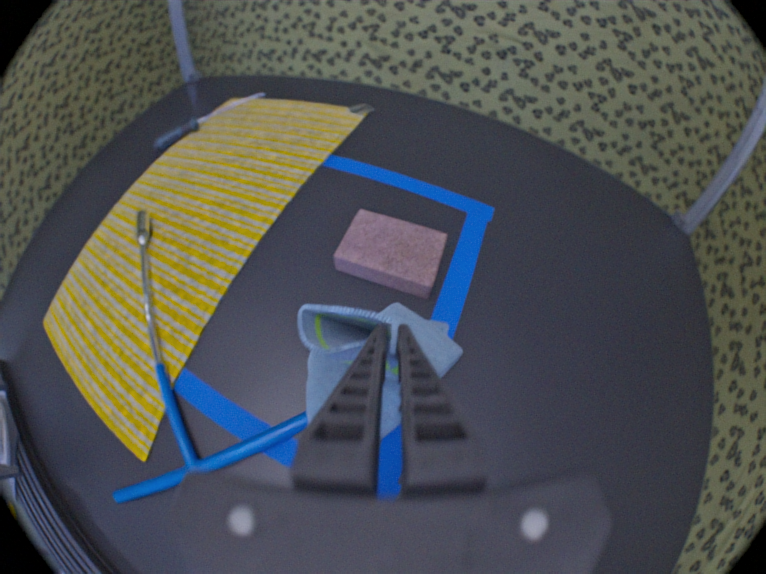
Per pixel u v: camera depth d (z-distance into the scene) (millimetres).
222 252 311
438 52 442
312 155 404
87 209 348
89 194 369
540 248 352
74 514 104
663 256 380
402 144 436
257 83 568
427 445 71
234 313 280
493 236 354
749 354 185
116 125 475
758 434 101
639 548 149
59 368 204
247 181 372
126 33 307
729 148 235
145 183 372
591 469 217
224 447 214
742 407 163
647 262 365
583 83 367
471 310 301
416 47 447
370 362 117
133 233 317
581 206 407
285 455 219
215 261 304
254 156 401
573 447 231
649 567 123
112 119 450
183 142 430
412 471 63
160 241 313
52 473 120
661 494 185
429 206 370
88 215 340
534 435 239
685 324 312
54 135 274
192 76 608
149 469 184
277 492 51
